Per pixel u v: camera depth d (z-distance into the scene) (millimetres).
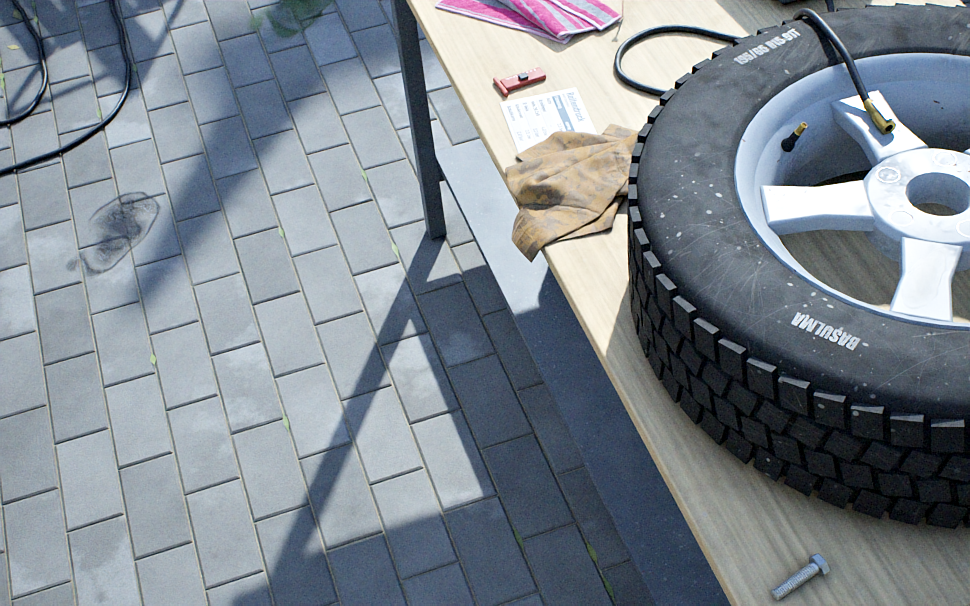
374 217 2785
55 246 2798
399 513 2269
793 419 1251
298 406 2449
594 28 1890
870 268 1538
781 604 1252
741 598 1259
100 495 2344
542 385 2439
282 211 2819
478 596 2148
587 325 1512
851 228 1386
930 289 1296
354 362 2512
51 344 2605
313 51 3206
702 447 1383
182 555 2245
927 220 1362
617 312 1521
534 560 2186
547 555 2191
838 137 1531
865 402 1191
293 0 3359
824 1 1902
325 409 2439
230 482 2344
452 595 2153
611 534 2209
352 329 2571
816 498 1329
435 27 1931
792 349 1221
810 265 1549
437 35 1917
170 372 2530
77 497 2345
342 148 2947
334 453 2369
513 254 2393
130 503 2327
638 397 1434
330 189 2856
